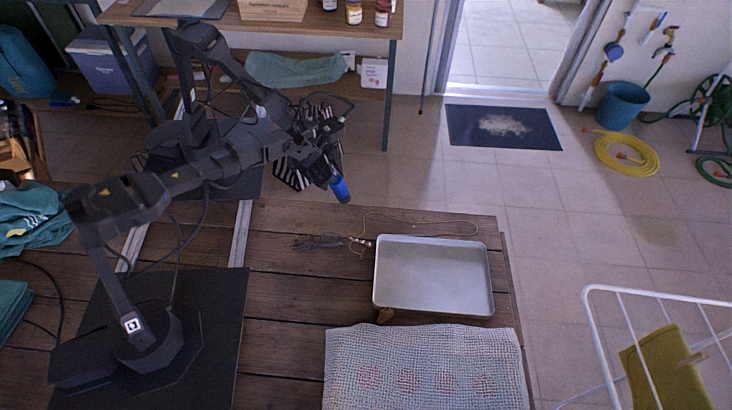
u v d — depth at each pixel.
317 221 1.130
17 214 1.011
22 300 0.937
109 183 0.598
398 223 1.130
